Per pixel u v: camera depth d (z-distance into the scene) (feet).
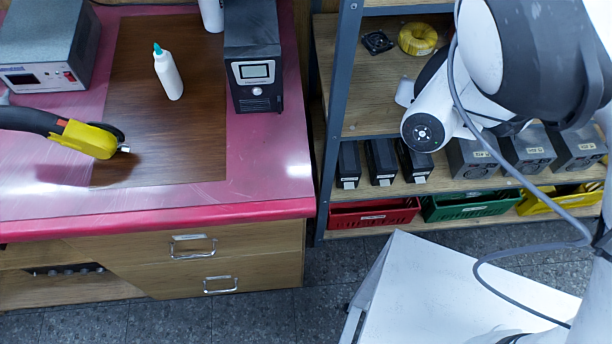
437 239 5.281
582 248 0.886
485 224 5.084
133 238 2.810
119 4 3.230
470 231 5.349
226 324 4.694
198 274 3.777
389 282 2.352
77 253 3.528
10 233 2.301
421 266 2.404
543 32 0.703
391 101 3.054
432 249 2.458
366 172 4.058
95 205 2.393
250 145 2.631
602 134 4.373
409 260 2.420
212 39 3.089
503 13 0.735
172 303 4.793
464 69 1.956
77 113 2.719
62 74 2.638
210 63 2.967
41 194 2.419
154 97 2.797
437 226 5.020
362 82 3.139
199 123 2.700
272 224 2.843
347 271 5.040
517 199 4.688
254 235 3.003
